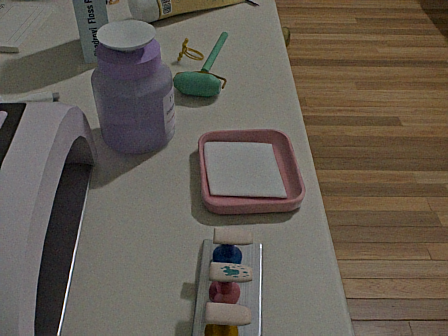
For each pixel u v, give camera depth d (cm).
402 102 173.7
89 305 27.4
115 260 29.8
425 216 132.5
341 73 187.9
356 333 106.2
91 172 34.9
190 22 54.4
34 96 41.8
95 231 31.5
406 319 109.0
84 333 26.1
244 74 46.3
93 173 35.6
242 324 23.7
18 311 19.2
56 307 26.6
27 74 45.6
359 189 139.9
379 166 147.6
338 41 207.5
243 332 25.8
